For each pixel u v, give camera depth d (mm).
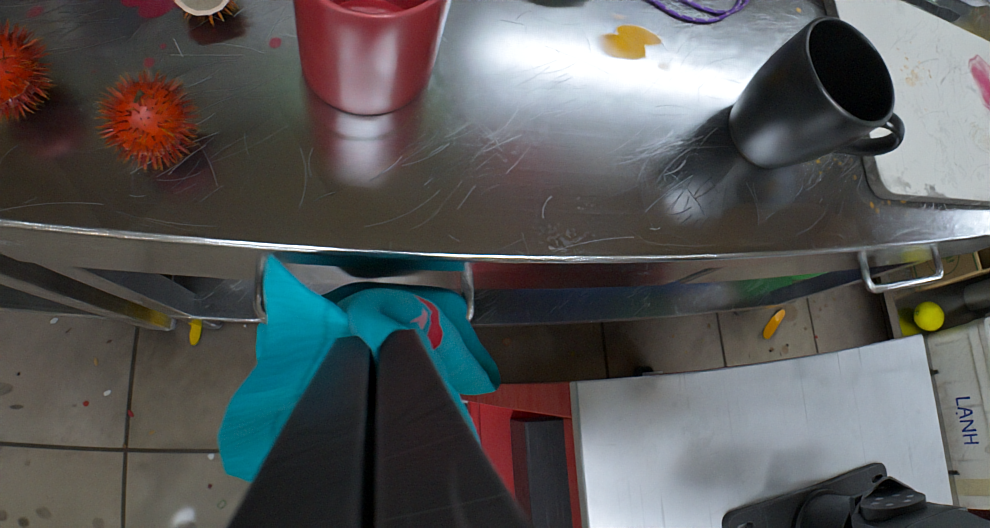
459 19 332
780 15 517
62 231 160
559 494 658
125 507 507
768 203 405
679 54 424
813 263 531
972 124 605
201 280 602
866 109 390
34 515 418
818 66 416
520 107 330
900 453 489
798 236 407
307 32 215
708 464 388
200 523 562
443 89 306
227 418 77
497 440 730
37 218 154
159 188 194
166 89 183
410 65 253
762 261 399
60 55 182
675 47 425
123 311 497
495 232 287
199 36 231
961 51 675
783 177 425
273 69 250
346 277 328
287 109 247
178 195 198
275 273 79
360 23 204
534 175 316
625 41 400
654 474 363
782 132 365
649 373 1045
